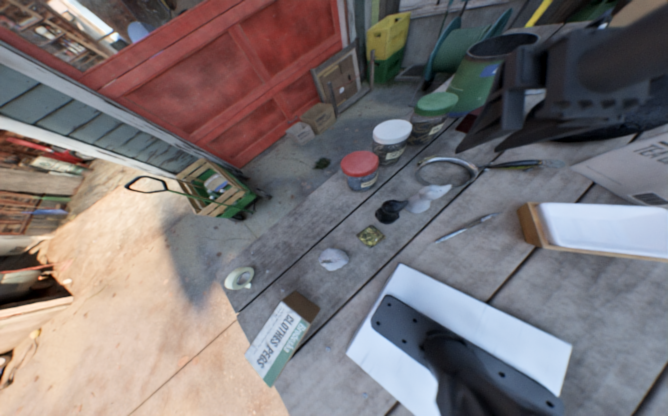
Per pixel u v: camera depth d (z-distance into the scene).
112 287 1.506
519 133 0.185
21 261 2.402
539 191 0.242
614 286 0.177
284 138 1.895
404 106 1.535
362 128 1.561
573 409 0.149
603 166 0.213
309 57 1.469
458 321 0.188
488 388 0.097
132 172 2.805
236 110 1.384
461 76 0.287
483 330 0.179
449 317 0.192
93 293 1.545
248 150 1.742
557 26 0.407
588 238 0.185
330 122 1.695
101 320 1.343
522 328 0.171
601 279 0.182
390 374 0.183
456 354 0.147
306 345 0.234
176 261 1.423
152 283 1.378
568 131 0.148
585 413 0.146
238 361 0.891
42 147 3.587
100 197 2.721
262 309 0.278
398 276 0.228
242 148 1.688
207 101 1.217
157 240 1.656
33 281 1.763
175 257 1.452
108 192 2.724
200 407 0.838
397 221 0.284
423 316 0.193
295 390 0.213
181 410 0.857
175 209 1.845
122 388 1.009
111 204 2.440
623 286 0.175
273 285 0.294
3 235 2.131
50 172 3.272
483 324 0.181
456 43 1.009
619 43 0.094
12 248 2.336
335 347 0.223
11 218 2.412
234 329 0.983
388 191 0.318
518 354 0.163
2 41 0.632
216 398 0.837
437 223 0.262
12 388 1.270
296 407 0.205
